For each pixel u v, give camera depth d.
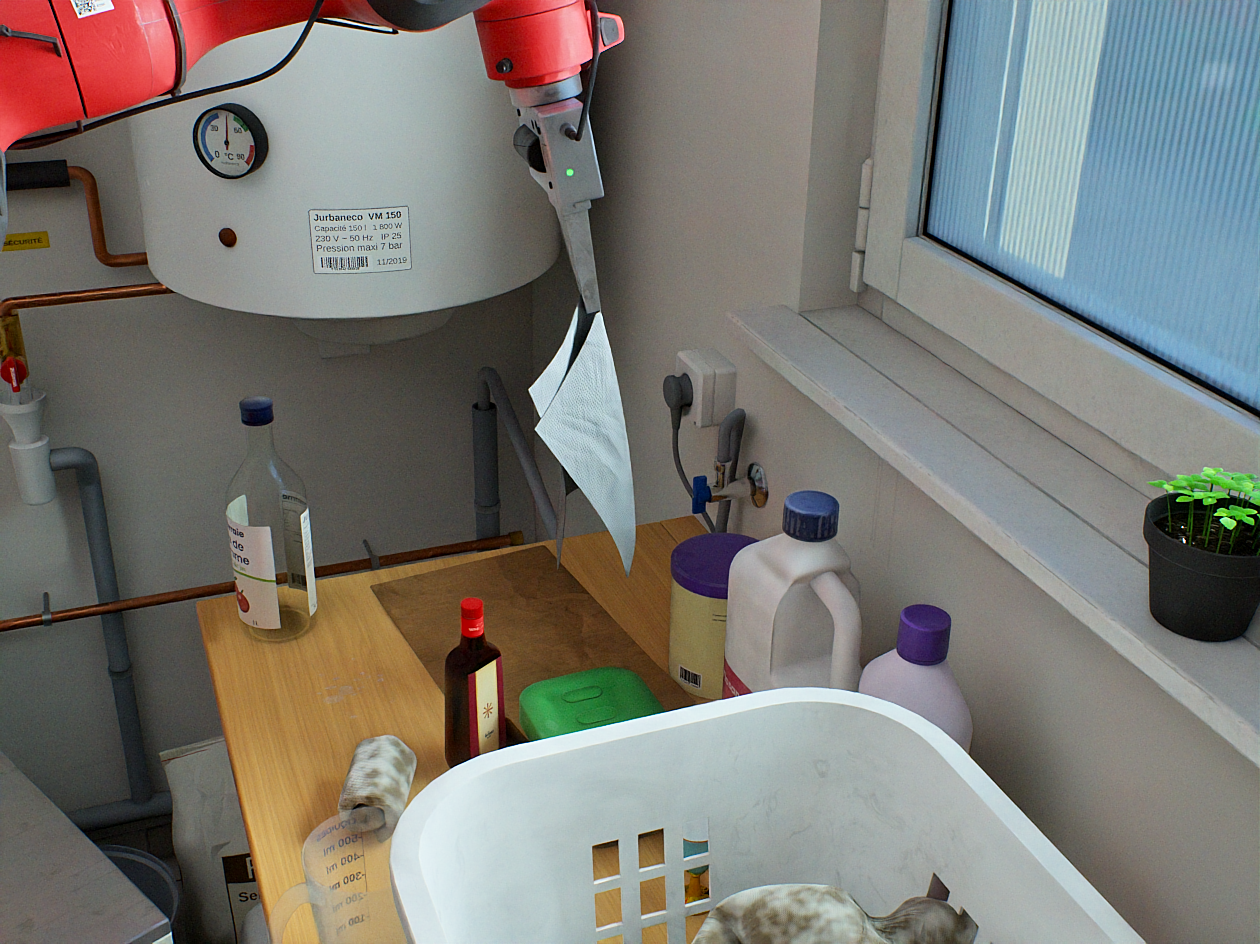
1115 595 0.992
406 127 1.598
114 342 2.142
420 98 1.591
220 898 2.216
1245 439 0.987
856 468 1.413
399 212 1.634
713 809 1.031
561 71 1.153
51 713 2.360
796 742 1.037
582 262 1.232
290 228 1.627
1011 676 1.214
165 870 2.156
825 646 1.278
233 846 2.195
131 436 2.212
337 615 1.599
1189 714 1.013
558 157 1.140
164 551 2.312
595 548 1.742
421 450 2.402
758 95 1.491
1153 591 0.955
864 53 1.382
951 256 1.310
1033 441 1.211
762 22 1.459
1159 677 0.929
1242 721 0.867
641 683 1.348
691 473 1.820
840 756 1.036
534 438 2.470
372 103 1.574
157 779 2.485
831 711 1.030
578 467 1.271
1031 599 1.170
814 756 1.040
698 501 1.609
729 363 1.652
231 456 2.285
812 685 1.262
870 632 1.436
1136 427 1.090
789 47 1.414
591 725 1.296
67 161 2.013
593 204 2.013
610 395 1.283
